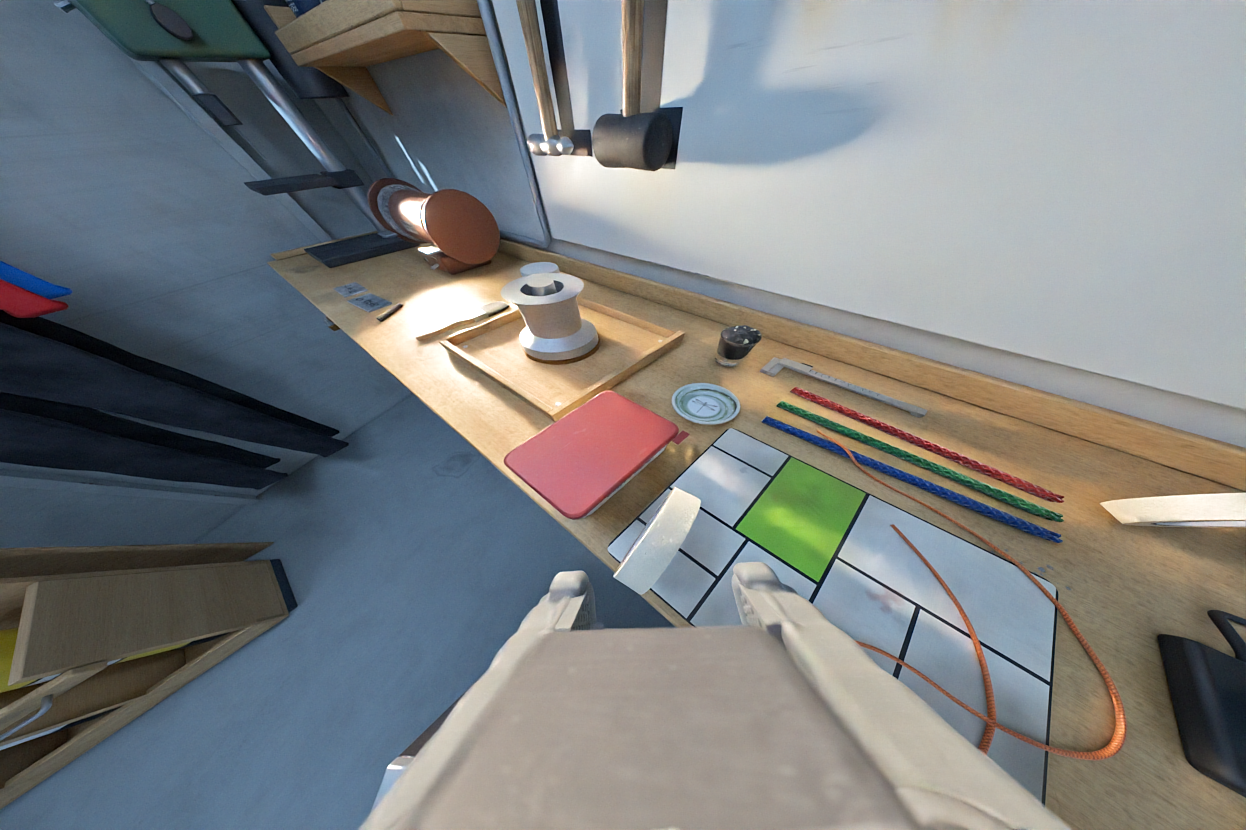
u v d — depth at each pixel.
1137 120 0.187
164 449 0.747
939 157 0.246
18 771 0.646
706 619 0.233
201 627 0.719
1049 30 0.183
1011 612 0.229
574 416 0.300
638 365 0.440
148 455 0.732
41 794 0.686
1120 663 0.209
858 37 0.225
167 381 0.669
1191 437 0.284
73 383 0.576
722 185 0.361
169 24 0.476
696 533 0.279
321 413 1.271
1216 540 0.261
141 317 0.782
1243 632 0.218
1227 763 0.168
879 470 0.315
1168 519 0.231
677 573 0.256
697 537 0.276
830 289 0.378
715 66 0.285
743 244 0.402
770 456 0.335
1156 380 0.268
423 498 1.174
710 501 0.300
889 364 0.406
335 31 0.425
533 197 0.575
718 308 0.515
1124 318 0.251
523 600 0.919
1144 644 0.215
